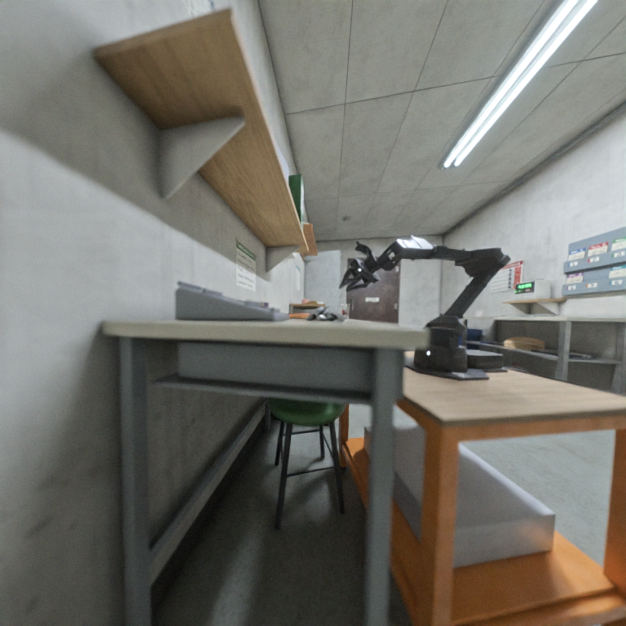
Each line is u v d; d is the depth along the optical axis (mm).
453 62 959
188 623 353
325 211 2335
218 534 497
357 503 585
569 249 1368
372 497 221
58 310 227
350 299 3199
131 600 292
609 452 830
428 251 470
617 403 308
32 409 209
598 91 1071
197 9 440
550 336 1476
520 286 1580
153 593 361
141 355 290
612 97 1098
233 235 629
